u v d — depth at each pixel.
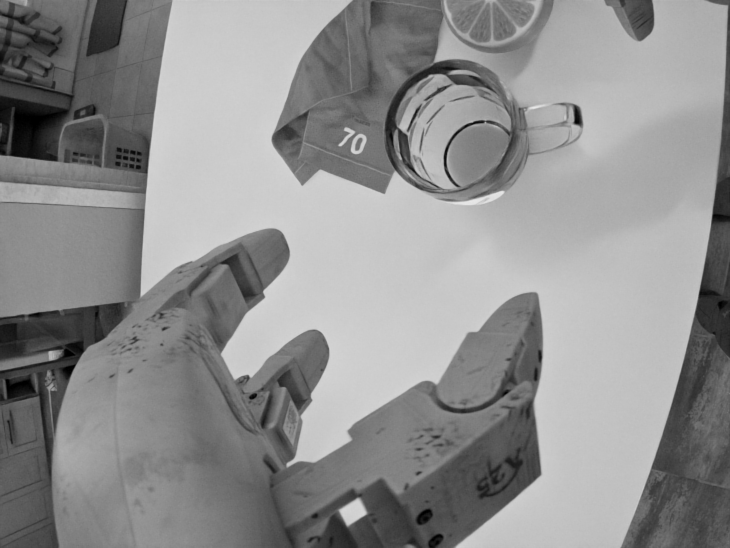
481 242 0.391
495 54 0.373
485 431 0.072
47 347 2.528
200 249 0.588
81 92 2.305
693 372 0.902
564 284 0.356
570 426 0.357
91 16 2.264
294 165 0.493
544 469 0.369
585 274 0.347
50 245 0.583
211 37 0.563
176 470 0.058
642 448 0.325
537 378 0.103
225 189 0.556
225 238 0.560
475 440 0.071
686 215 0.303
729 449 0.854
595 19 0.326
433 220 0.414
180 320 0.093
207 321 0.124
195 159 0.586
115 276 0.700
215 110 0.562
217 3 0.556
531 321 0.103
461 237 0.400
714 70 0.282
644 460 0.324
